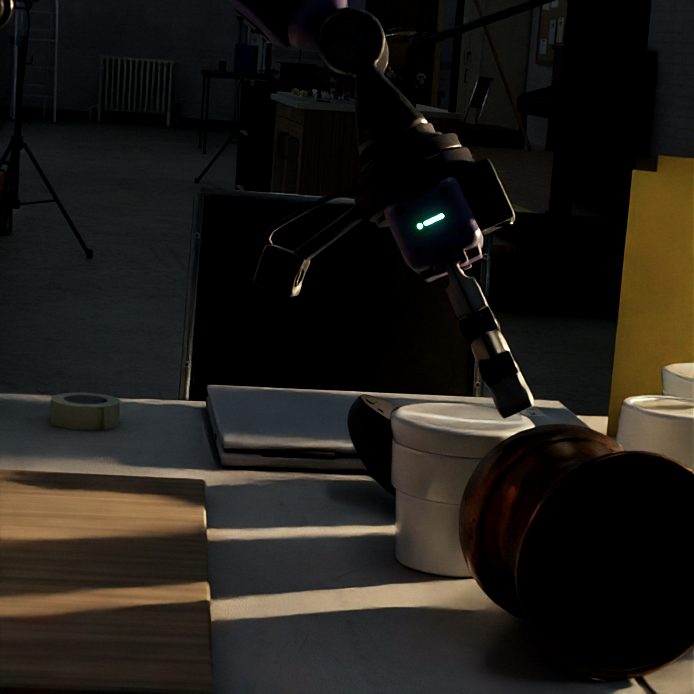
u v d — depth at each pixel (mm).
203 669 865
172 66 19831
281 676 896
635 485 979
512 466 978
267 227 2282
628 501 1037
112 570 1011
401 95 975
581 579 1044
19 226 9251
